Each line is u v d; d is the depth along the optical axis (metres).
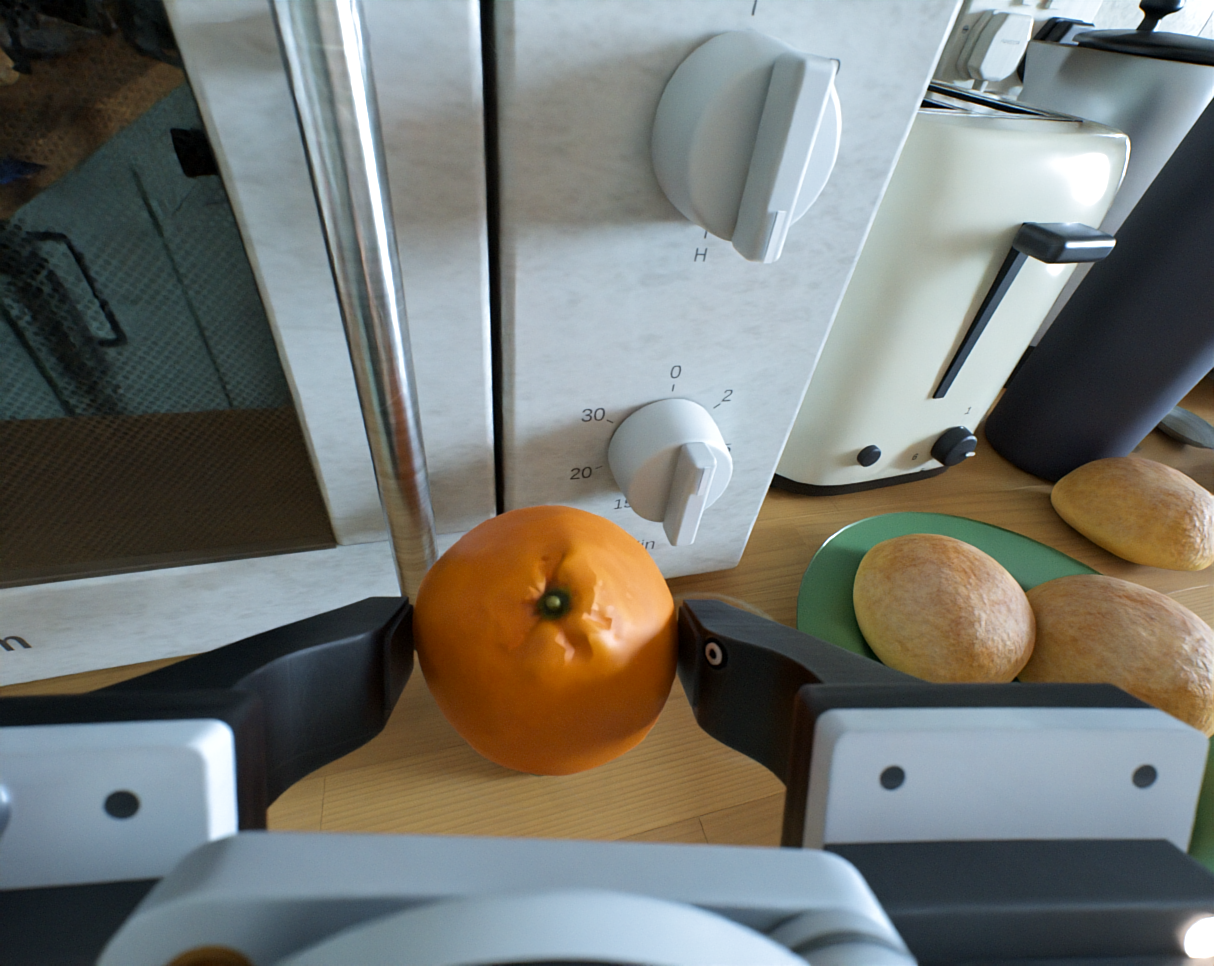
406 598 0.127
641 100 0.132
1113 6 0.584
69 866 0.054
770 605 0.283
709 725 0.116
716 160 0.124
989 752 0.062
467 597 0.110
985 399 0.329
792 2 0.128
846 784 0.061
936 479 0.376
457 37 0.116
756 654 0.107
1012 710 0.066
